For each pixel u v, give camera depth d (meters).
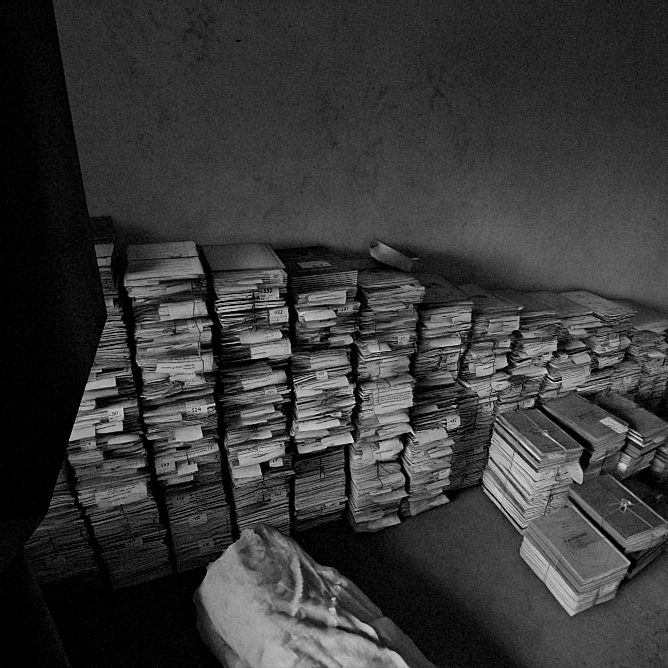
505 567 1.959
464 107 1.912
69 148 0.148
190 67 1.509
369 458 1.980
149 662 1.583
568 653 1.637
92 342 0.154
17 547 0.109
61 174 0.135
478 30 1.806
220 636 1.527
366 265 1.907
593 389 2.436
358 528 2.100
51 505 1.565
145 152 1.559
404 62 1.753
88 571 1.750
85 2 1.344
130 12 1.393
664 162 2.447
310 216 1.858
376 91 1.758
